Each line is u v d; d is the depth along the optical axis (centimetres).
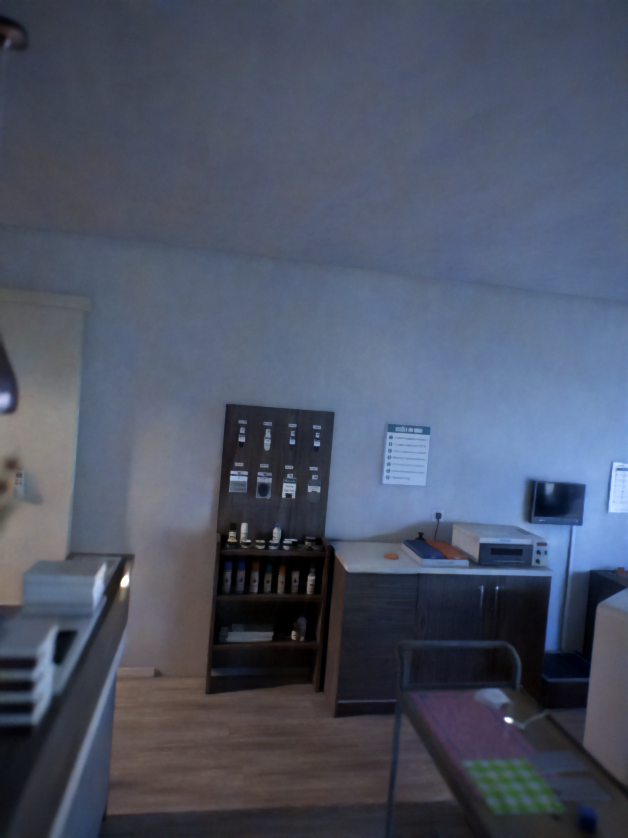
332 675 334.5
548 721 191.4
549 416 397.2
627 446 409.7
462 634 335.1
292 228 292.5
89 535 344.4
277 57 145.2
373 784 271.1
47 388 327.8
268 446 351.4
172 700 329.6
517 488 395.3
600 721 290.6
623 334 405.0
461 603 334.1
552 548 402.4
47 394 327.9
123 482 346.6
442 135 179.7
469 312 382.8
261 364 358.7
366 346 370.7
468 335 383.4
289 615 367.0
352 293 367.4
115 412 343.9
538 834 139.4
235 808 248.3
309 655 370.7
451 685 208.2
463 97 156.9
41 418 327.9
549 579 344.0
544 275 348.1
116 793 251.6
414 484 379.7
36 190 264.9
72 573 168.4
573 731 330.9
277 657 366.9
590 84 146.0
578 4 118.2
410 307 375.0
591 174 199.5
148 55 148.9
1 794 95.5
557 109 159.1
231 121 181.7
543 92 151.3
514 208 238.6
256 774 271.5
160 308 345.9
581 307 397.9
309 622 369.7
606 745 287.8
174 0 126.9
